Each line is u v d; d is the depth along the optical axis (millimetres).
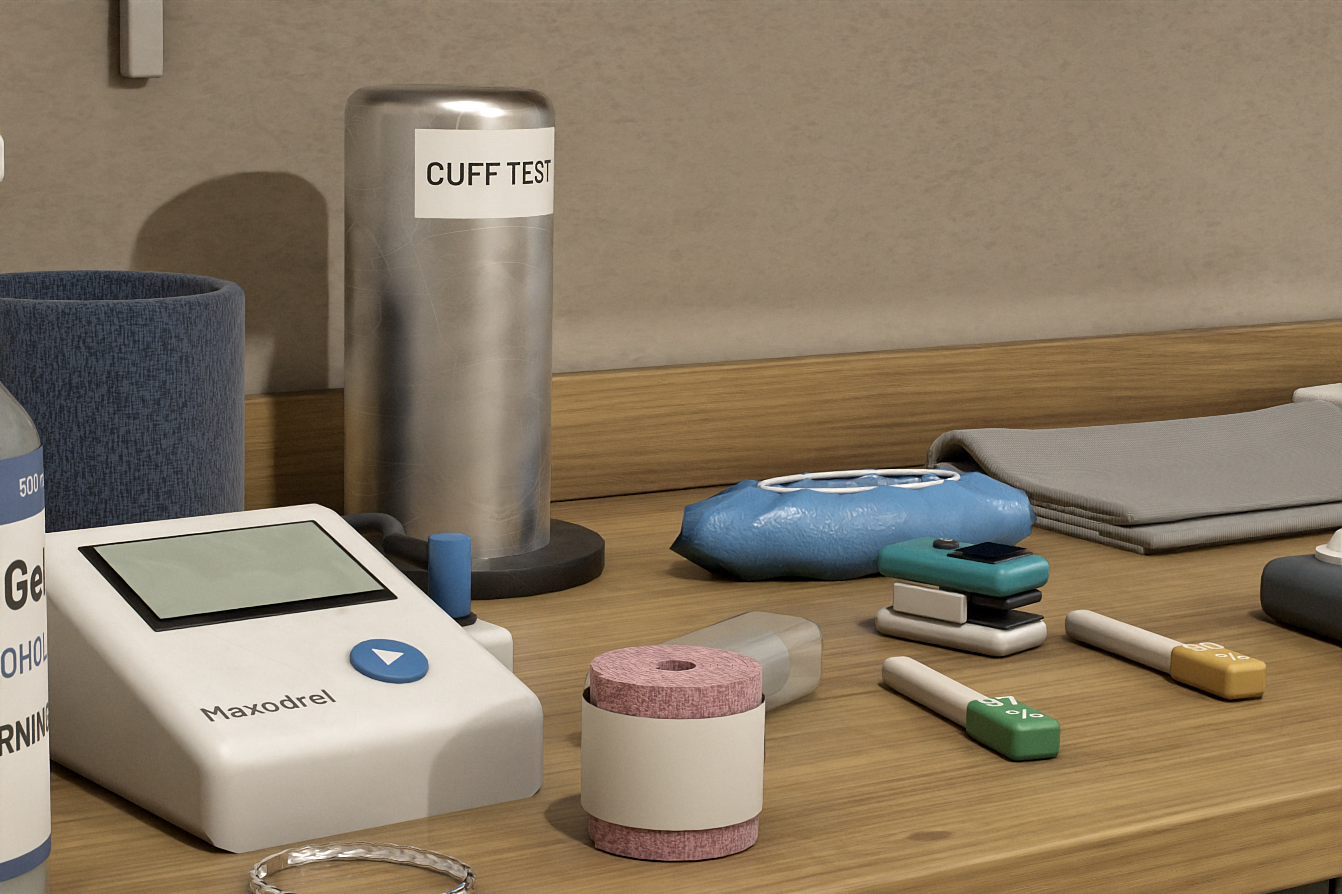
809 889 761
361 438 1133
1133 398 1514
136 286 1090
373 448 1128
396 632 857
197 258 1216
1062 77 1473
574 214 1319
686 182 1351
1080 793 855
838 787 857
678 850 779
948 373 1439
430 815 819
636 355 1350
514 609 1092
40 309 986
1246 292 1572
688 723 773
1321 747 913
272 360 1243
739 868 776
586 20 1307
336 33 1237
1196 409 1541
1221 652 984
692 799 777
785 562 1145
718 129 1357
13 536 691
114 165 1188
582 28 1306
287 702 805
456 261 1106
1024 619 1035
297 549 890
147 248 1202
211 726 785
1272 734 928
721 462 1368
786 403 1384
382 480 1127
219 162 1215
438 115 1096
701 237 1361
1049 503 1271
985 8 1438
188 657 817
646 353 1353
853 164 1406
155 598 842
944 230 1444
